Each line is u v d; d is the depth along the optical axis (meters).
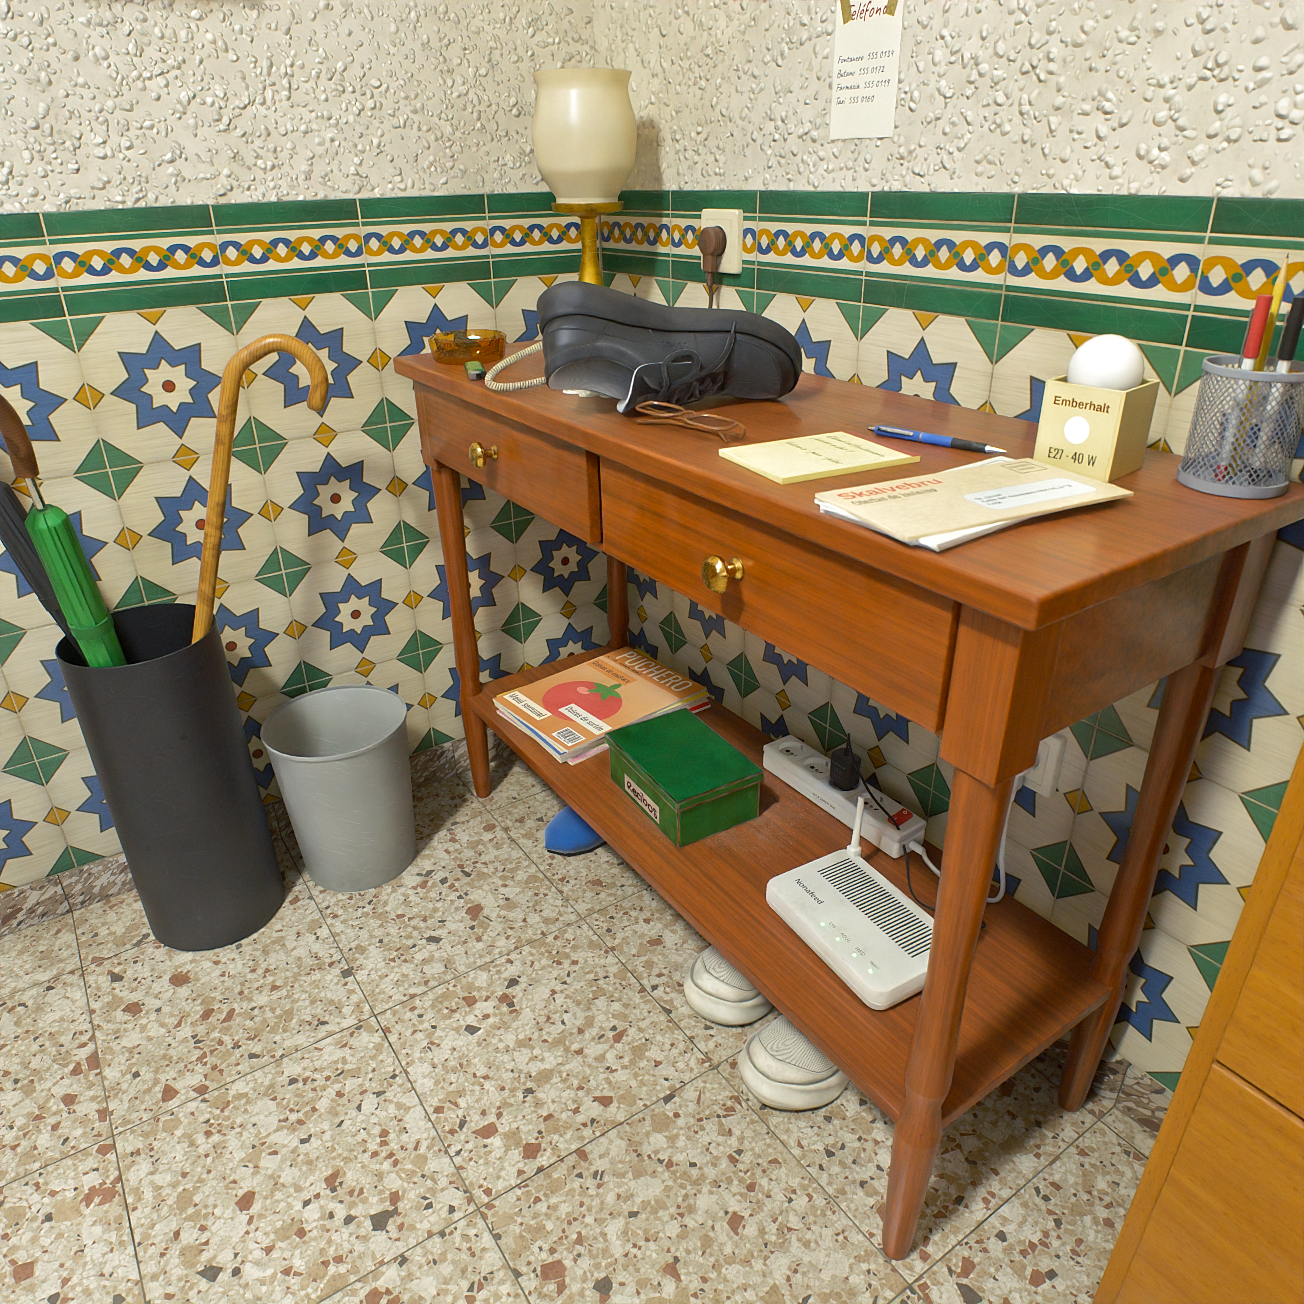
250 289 1.281
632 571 1.758
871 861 1.205
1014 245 0.939
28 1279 0.953
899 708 0.710
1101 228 0.862
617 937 1.393
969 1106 0.898
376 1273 0.961
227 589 1.417
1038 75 0.869
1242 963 0.653
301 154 1.254
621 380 1.027
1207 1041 0.693
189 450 1.314
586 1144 1.093
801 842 1.242
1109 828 1.034
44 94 1.077
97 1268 0.964
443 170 1.366
